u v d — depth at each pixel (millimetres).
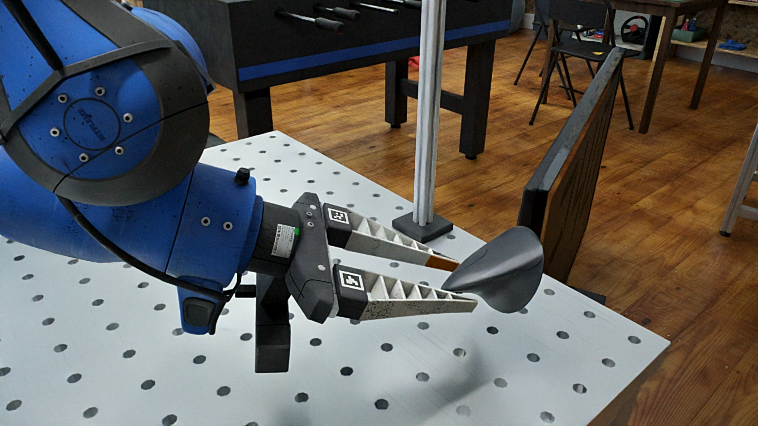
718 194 2525
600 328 571
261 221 406
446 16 2254
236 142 1010
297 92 3849
